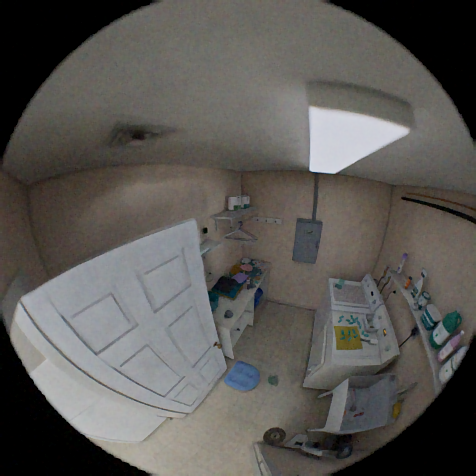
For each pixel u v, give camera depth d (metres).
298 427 0.504
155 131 0.376
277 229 2.215
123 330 0.386
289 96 0.228
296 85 0.178
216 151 0.835
